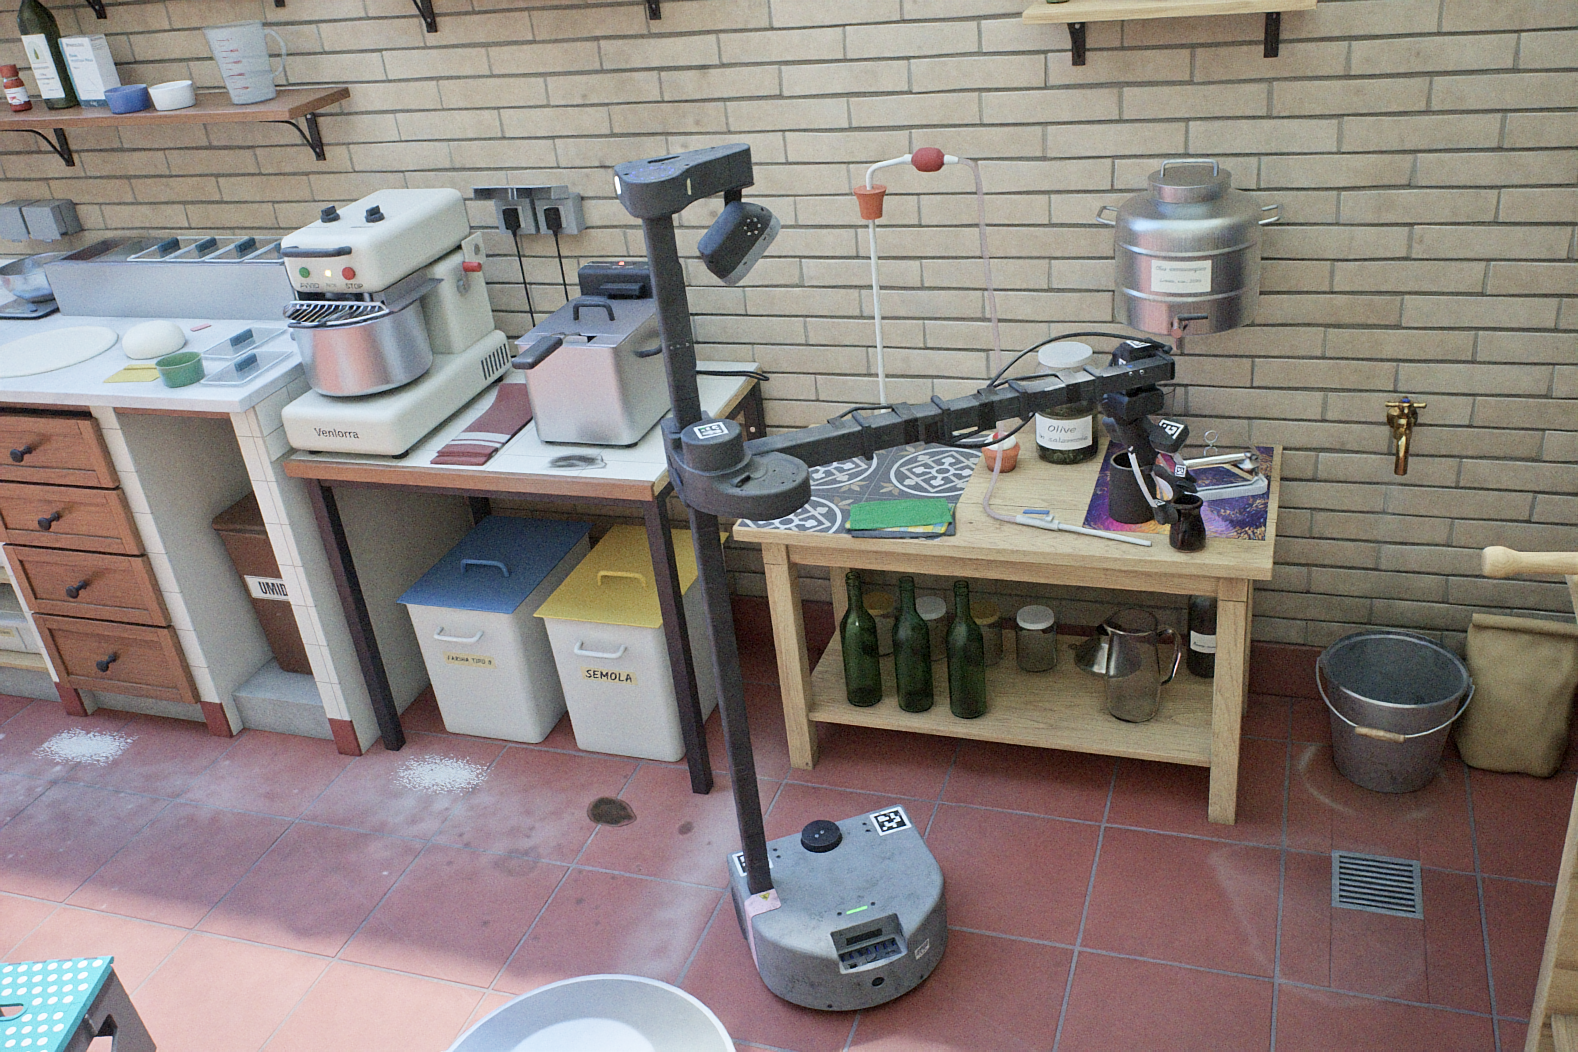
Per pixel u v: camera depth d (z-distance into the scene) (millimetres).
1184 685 2845
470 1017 2441
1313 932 2415
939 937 2394
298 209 3232
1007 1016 2322
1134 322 2477
